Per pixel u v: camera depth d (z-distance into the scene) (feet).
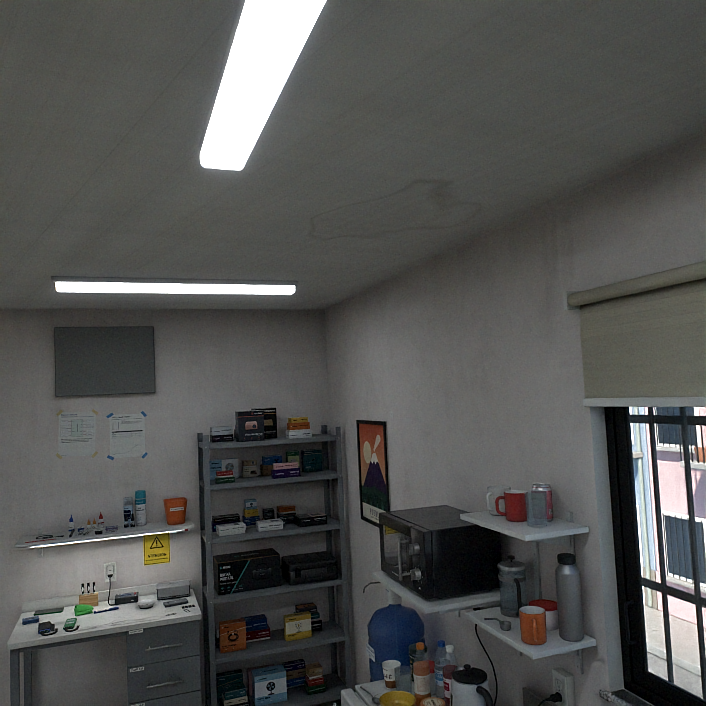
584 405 6.526
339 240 8.450
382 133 5.025
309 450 14.354
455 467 9.297
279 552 14.387
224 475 13.020
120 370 13.397
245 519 13.743
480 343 8.573
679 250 5.480
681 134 5.324
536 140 5.311
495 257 8.185
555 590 7.173
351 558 13.730
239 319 14.483
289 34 3.246
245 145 4.642
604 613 6.444
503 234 8.002
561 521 6.878
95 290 10.212
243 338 14.481
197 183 5.986
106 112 4.449
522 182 6.389
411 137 5.130
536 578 7.438
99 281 10.124
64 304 12.694
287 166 5.650
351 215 7.292
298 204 6.783
